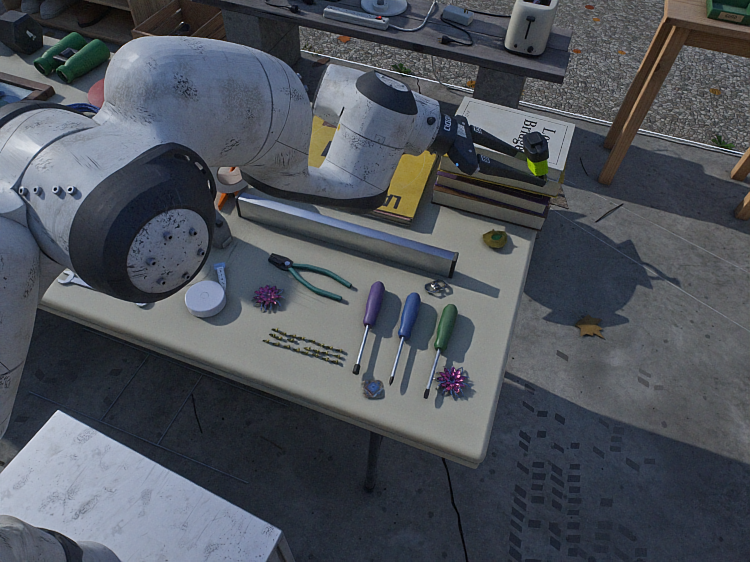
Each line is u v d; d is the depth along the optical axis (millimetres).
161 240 353
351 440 1546
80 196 346
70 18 2948
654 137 2526
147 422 1558
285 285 972
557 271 1980
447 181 1084
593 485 1490
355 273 996
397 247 982
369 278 990
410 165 1158
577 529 1416
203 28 2642
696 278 1983
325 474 1483
